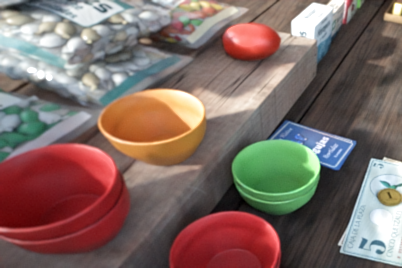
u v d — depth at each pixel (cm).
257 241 35.4
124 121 35.4
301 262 37.9
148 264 32.2
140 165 35.4
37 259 27.9
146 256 31.5
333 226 41.3
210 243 34.9
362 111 56.3
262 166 42.3
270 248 34.4
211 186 38.8
